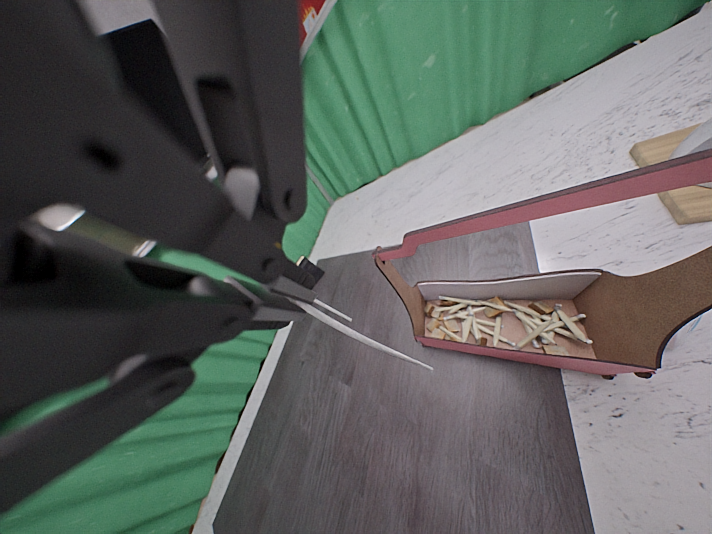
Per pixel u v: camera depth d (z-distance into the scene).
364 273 0.639
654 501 0.182
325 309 0.683
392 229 0.659
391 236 0.644
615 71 0.417
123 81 0.816
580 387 0.243
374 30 0.515
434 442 0.309
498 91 0.553
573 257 0.309
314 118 0.775
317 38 0.563
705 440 0.181
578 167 0.371
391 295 0.517
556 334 0.276
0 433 0.346
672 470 0.184
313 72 0.636
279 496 0.440
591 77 0.448
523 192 0.418
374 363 0.449
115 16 0.854
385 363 0.431
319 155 0.926
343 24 0.523
